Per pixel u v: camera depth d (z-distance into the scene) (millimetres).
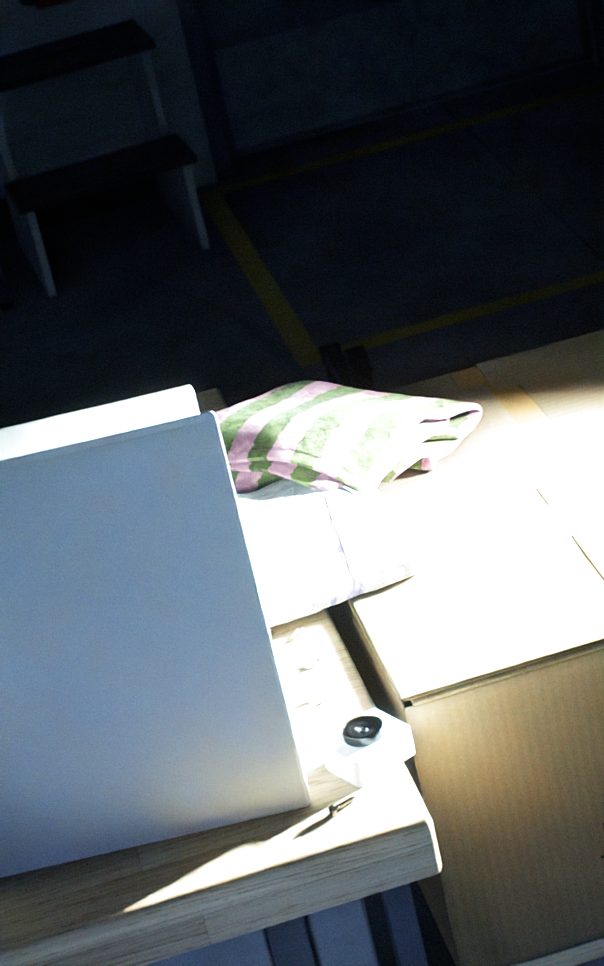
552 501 1776
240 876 1446
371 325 4492
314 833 1469
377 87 5554
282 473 1825
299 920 2291
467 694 1579
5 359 4737
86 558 1391
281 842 1468
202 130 5396
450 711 1581
